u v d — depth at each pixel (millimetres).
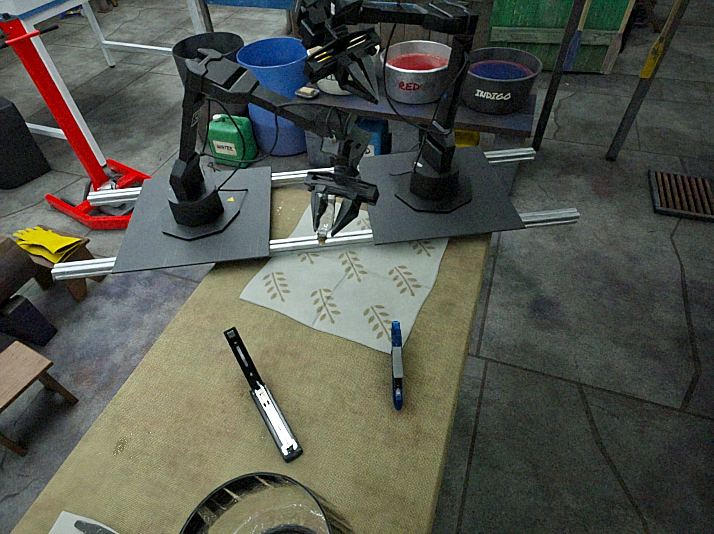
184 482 751
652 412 1600
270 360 906
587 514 1390
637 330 1838
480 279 1039
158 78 3764
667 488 1429
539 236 2243
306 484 739
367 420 809
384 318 961
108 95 3585
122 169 2714
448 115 1027
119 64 4008
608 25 3157
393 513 703
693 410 1598
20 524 719
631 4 2036
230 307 1005
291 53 2763
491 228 1087
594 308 1924
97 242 2375
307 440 789
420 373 869
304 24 732
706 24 3982
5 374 1539
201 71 824
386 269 1059
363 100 2356
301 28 741
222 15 4790
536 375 1722
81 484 756
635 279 2023
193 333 960
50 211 2580
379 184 1230
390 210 1151
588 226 2275
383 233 1093
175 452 786
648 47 3710
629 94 3187
